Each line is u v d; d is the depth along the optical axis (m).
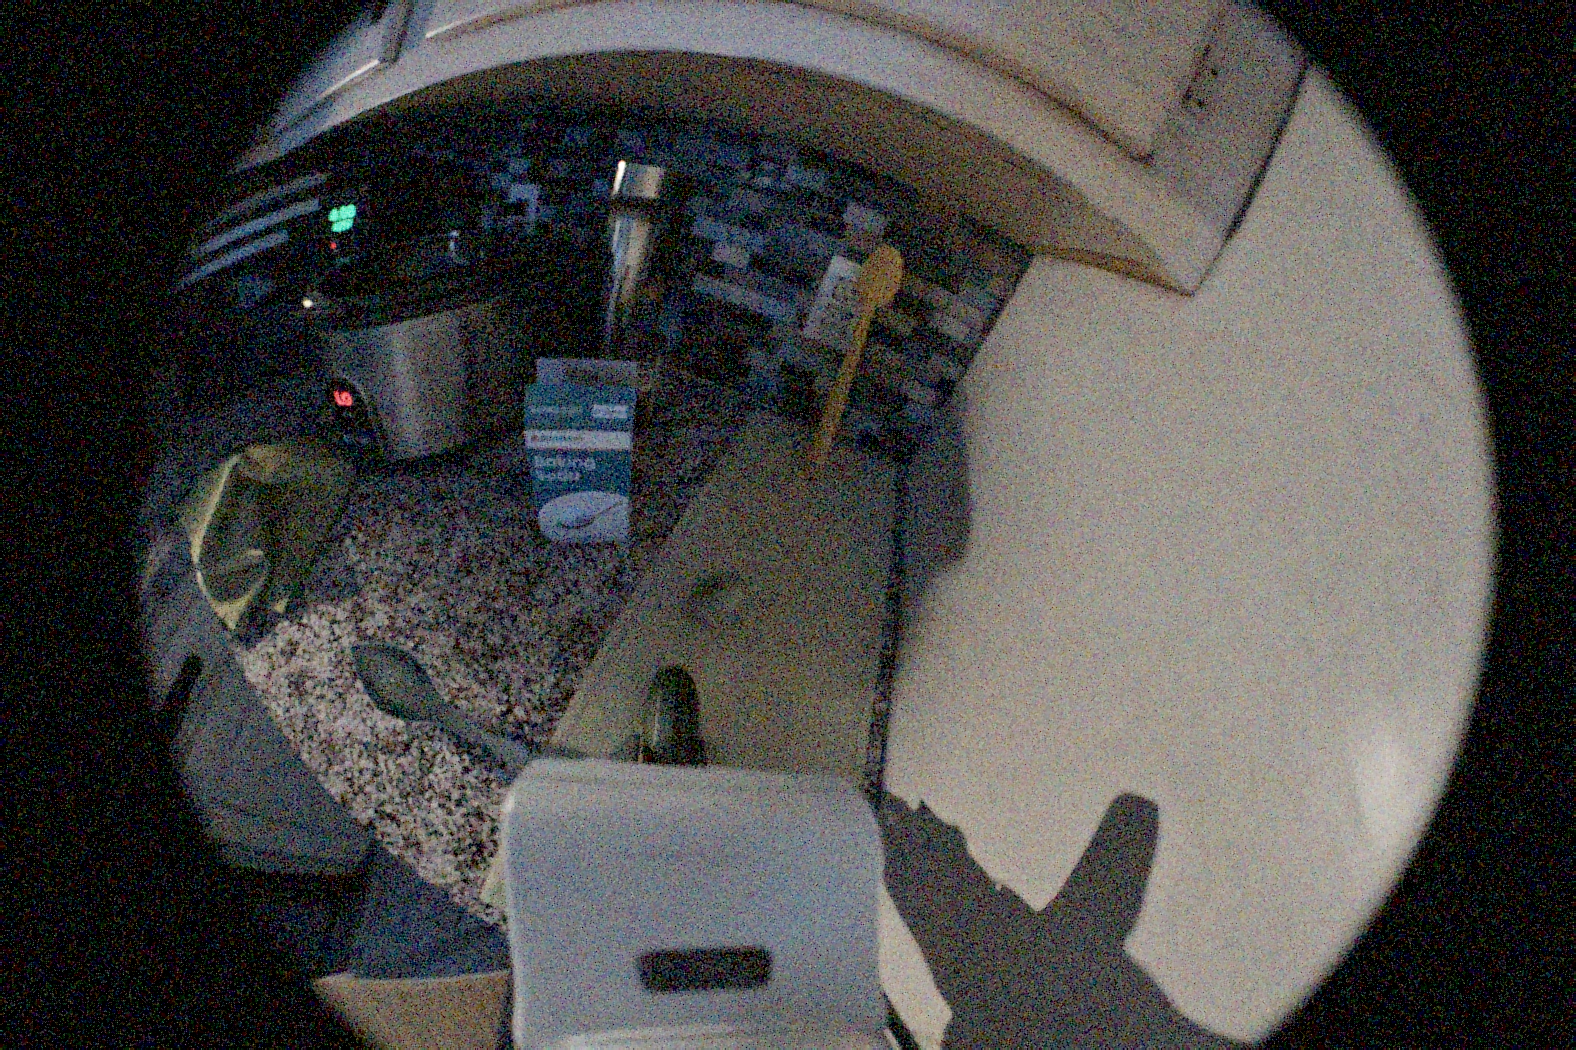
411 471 0.253
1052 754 0.138
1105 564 0.157
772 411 0.562
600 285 0.378
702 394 0.529
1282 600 0.065
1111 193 0.110
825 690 0.303
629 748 0.188
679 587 0.319
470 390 0.259
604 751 0.211
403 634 0.187
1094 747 0.118
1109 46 0.050
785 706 0.283
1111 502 0.166
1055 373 0.257
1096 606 0.153
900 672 0.325
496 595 0.245
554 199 0.382
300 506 0.171
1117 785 0.099
